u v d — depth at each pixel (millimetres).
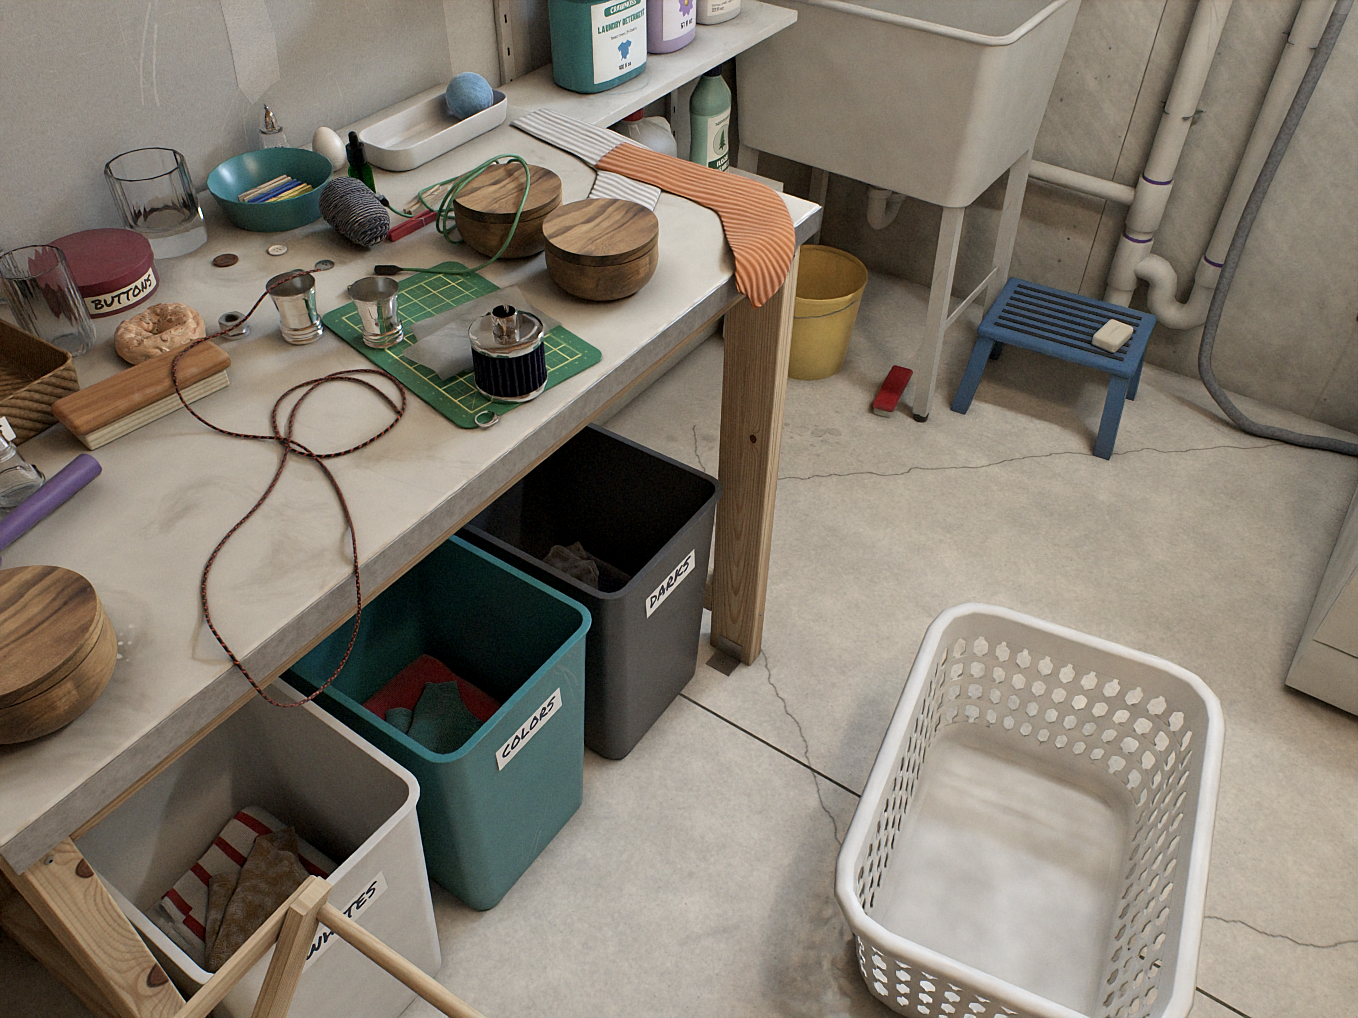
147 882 1499
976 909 1640
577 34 1656
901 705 1577
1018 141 2242
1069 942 1604
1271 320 2459
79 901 831
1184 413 2542
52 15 1163
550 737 1535
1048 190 2589
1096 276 2640
